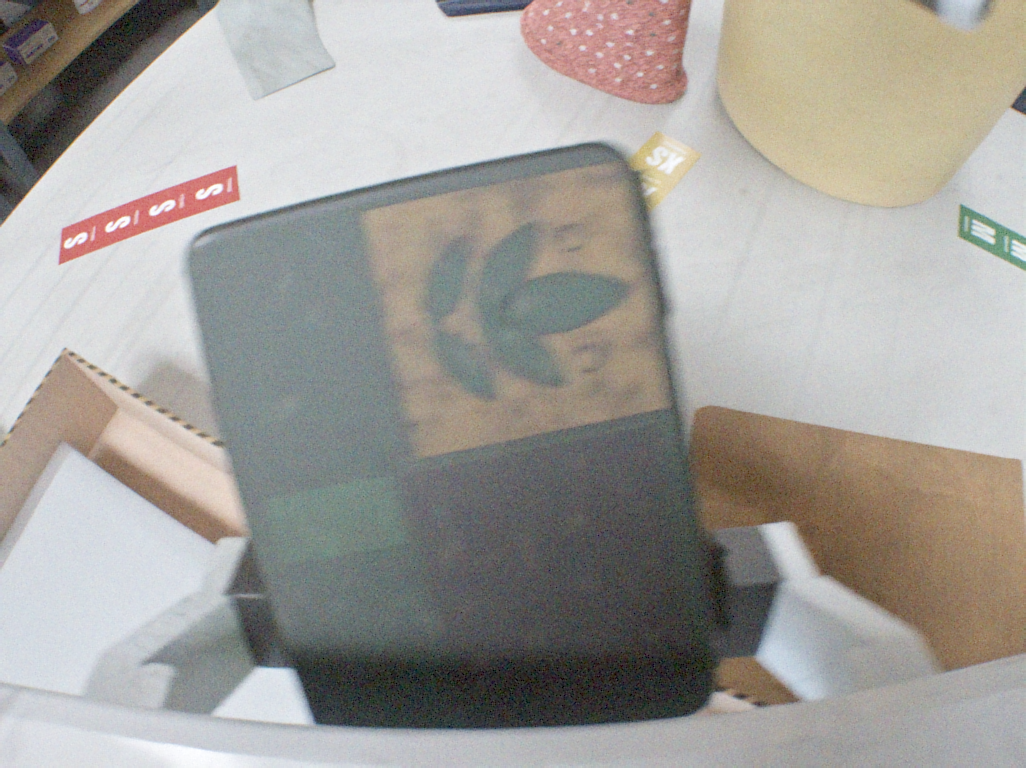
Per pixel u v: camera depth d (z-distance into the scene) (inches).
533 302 3.71
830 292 14.28
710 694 4.02
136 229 15.38
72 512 11.14
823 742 2.71
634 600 3.93
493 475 3.82
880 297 14.23
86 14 65.04
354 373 3.73
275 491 3.80
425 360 3.74
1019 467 12.27
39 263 15.12
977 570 11.39
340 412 3.76
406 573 3.87
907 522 11.91
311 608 3.89
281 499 3.80
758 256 14.70
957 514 11.92
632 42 15.38
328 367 3.73
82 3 63.97
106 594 10.48
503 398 3.77
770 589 4.24
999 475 12.22
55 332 14.16
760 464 12.53
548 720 4.01
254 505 3.81
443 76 17.45
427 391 3.76
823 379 13.35
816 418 12.97
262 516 3.81
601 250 3.69
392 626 3.91
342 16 18.97
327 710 3.97
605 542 3.88
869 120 12.83
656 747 2.81
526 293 3.71
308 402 3.75
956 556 11.55
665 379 3.78
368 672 3.94
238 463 3.78
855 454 12.55
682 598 3.93
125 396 11.18
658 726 2.94
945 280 14.45
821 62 12.37
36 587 10.47
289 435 3.76
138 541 10.93
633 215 3.67
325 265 3.66
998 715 2.66
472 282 3.69
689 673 4.00
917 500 12.10
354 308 3.69
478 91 17.14
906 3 10.08
